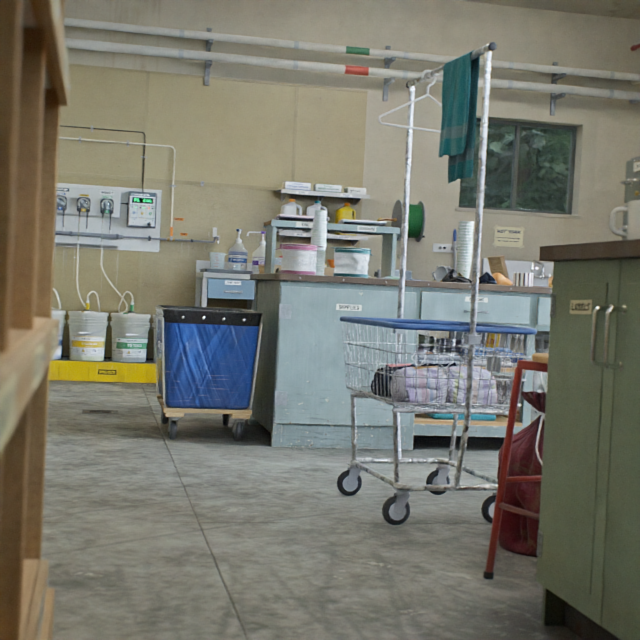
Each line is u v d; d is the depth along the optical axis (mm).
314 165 9010
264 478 4460
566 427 2505
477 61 3731
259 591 2805
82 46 8407
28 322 1065
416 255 9224
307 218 5721
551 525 2564
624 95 9340
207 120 8815
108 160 8666
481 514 3946
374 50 8881
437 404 3672
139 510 3720
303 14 8949
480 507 4077
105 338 8712
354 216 8943
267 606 2677
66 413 6273
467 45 9248
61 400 6922
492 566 3044
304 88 8969
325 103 9009
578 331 2465
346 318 4093
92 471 4428
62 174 8590
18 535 1072
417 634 2517
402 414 5464
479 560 3255
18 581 1073
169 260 8793
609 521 2287
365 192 8877
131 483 4208
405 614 2669
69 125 8594
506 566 3199
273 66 8731
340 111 9038
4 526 1069
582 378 2435
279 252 8976
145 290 8763
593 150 9519
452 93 3838
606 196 9560
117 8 8642
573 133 9608
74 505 3752
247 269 8904
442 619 2643
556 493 2544
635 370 2200
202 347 5333
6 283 733
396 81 9132
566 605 2634
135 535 3353
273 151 8935
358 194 8819
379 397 3803
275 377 5344
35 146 1061
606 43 9506
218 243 8572
